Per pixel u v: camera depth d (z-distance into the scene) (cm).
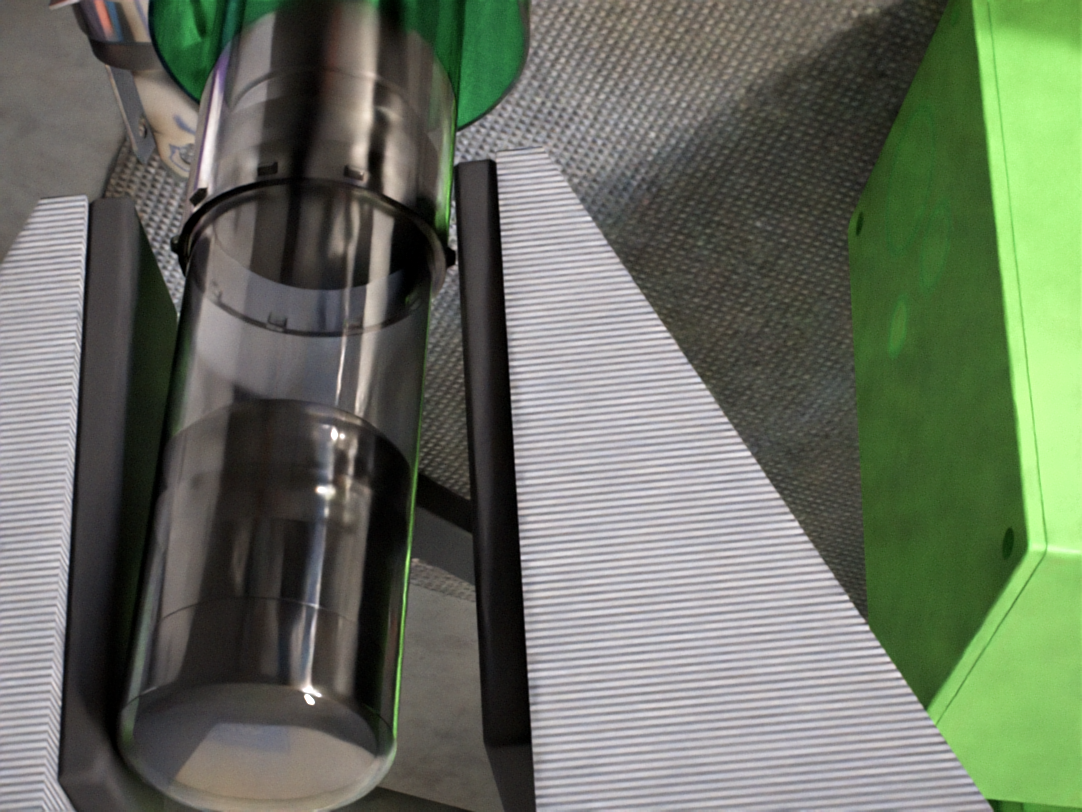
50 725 10.7
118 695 11.0
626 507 11.0
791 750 10.2
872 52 36.6
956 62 34.9
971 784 10.1
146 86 32.8
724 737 10.3
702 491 11.0
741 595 10.7
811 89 37.3
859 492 44.9
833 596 10.7
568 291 11.8
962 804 10.0
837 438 43.7
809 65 36.9
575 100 37.6
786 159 38.4
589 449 11.2
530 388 11.5
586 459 11.2
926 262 34.8
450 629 49.0
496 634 10.9
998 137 33.0
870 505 35.7
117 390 11.8
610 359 11.5
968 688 31.3
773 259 40.2
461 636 49.1
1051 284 31.6
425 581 47.5
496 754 10.6
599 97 37.5
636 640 10.6
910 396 34.6
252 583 10.7
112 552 11.3
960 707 31.6
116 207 12.5
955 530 31.7
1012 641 30.5
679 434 11.2
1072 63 34.2
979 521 30.8
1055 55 34.3
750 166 38.6
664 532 10.9
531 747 10.6
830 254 40.1
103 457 11.6
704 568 10.8
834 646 10.5
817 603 10.6
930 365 33.9
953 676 31.1
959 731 32.1
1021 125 33.3
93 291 12.2
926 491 33.2
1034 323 31.1
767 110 37.6
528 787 10.9
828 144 38.1
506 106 37.7
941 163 34.9
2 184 39.6
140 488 11.9
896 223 36.7
